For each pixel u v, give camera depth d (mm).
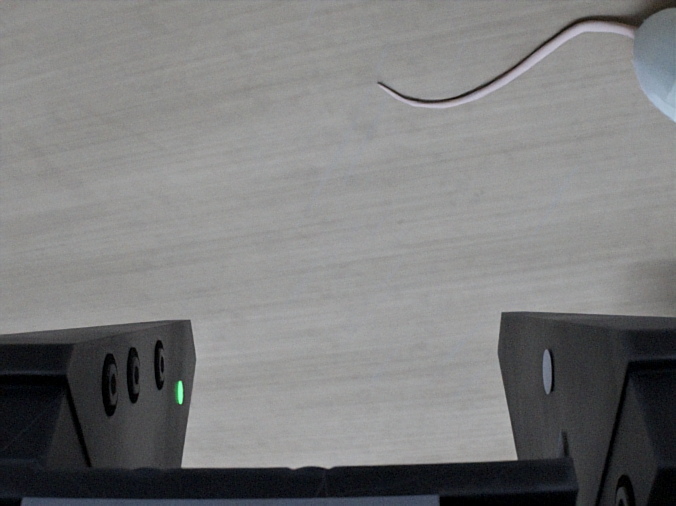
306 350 363
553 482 94
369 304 342
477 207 307
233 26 277
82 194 328
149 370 158
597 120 279
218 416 397
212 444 411
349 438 394
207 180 316
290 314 351
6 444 104
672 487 101
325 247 327
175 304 357
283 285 342
